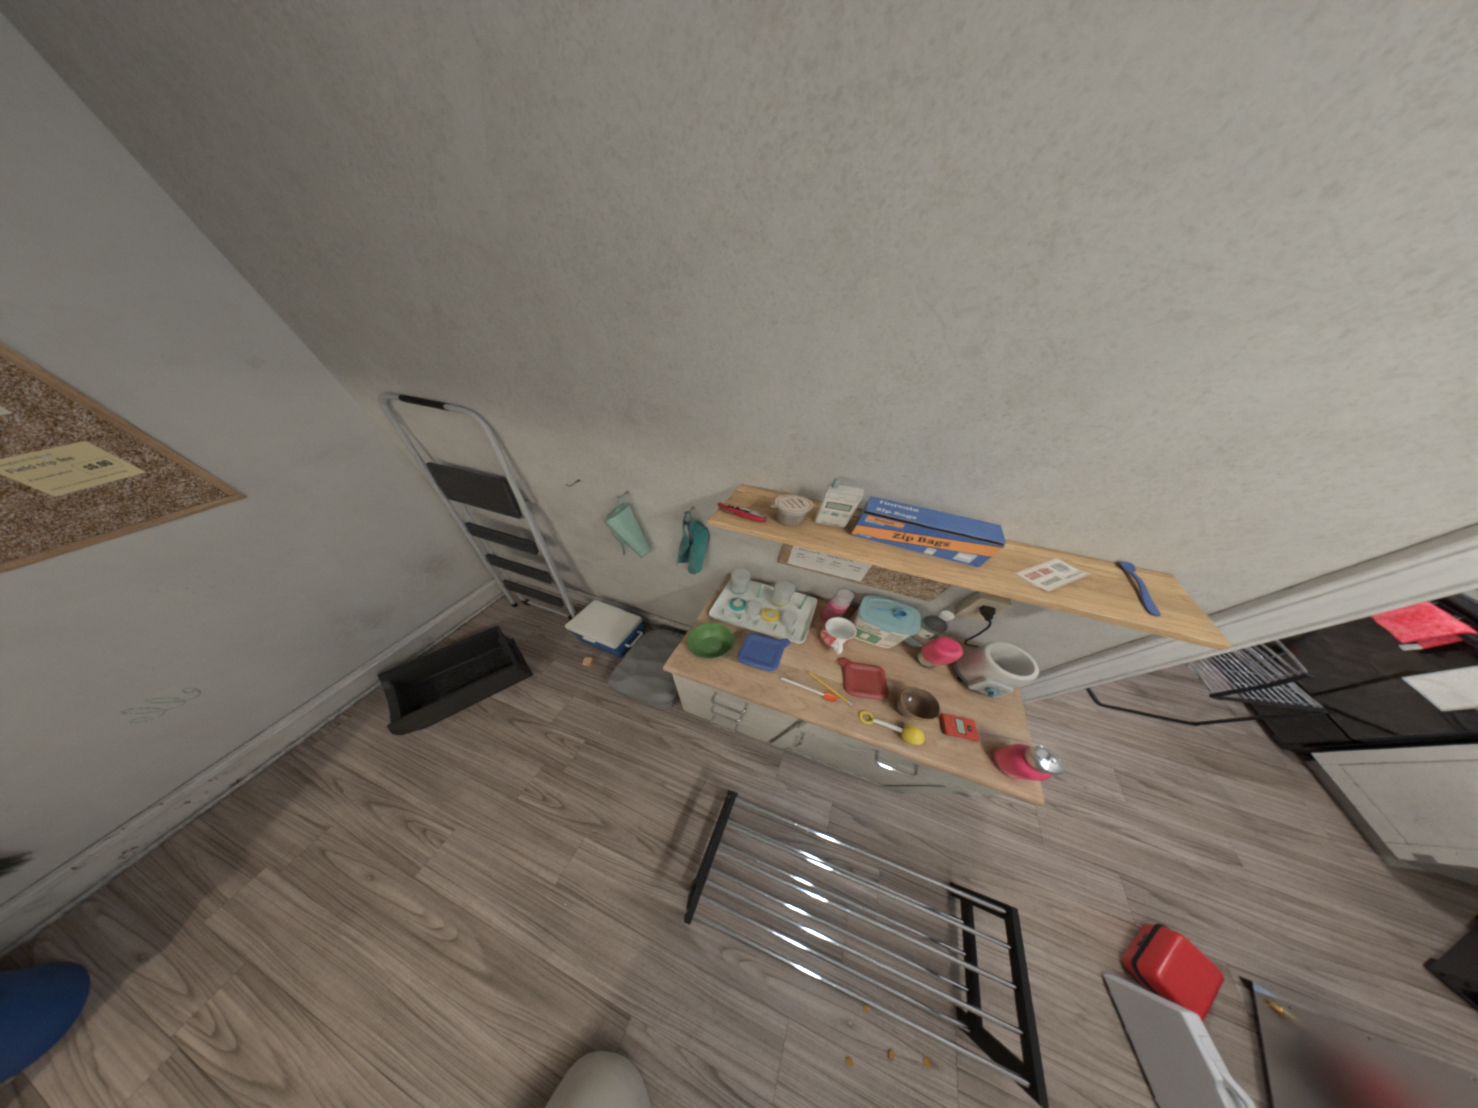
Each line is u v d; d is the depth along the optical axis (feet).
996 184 1.195
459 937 3.271
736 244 1.567
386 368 3.122
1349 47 0.854
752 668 2.960
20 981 2.737
